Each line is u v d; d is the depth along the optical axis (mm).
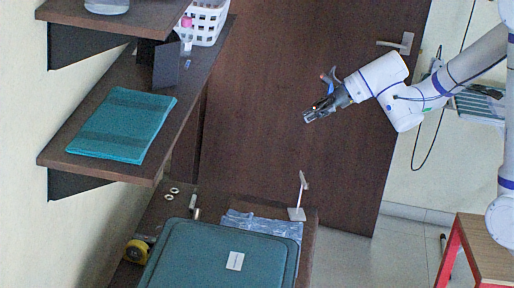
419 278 3453
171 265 1835
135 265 2203
